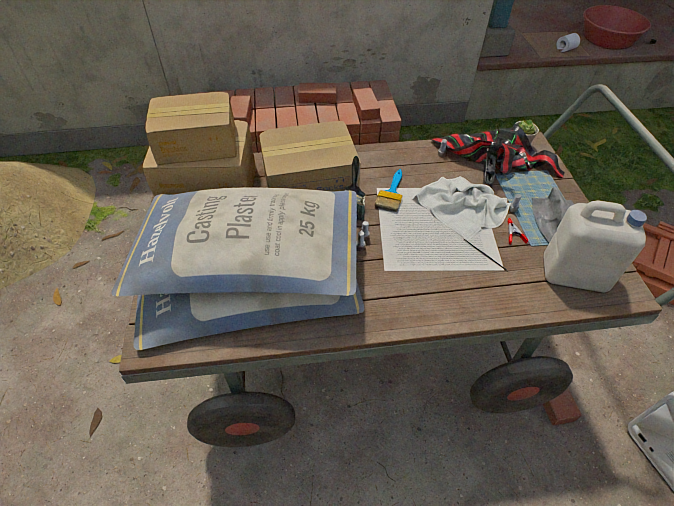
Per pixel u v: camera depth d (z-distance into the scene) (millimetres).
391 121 2464
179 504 1653
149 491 1679
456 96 2995
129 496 1667
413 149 1773
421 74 2844
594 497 1669
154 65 2586
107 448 1775
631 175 2803
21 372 1973
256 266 1126
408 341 1259
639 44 3013
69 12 2318
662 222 2365
